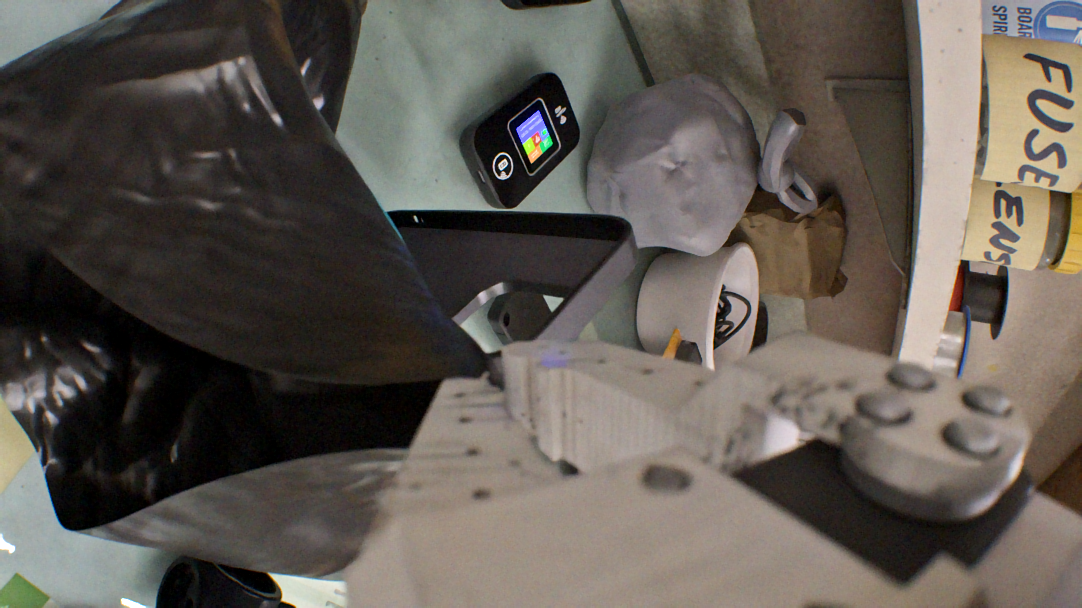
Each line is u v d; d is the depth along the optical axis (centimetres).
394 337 9.8
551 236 19.2
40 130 8.8
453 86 29.2
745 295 51.0
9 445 13.0
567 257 17.5
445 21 27.7
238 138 10.7
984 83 13.6
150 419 14.2
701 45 39.4
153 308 8.7
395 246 12.4
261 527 11.8
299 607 25.1
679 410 6.4
